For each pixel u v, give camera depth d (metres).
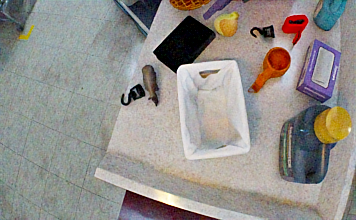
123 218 1.481
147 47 0.821
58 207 1.536
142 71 0.747
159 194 0.632
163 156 0.734
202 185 0.698
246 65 0.771
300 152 0.545
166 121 0.757
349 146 0.608
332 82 0.657
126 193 1.517
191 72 0.649
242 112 0.598
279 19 0.797
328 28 0.739
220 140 0.706
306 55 0.746
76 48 1.804
